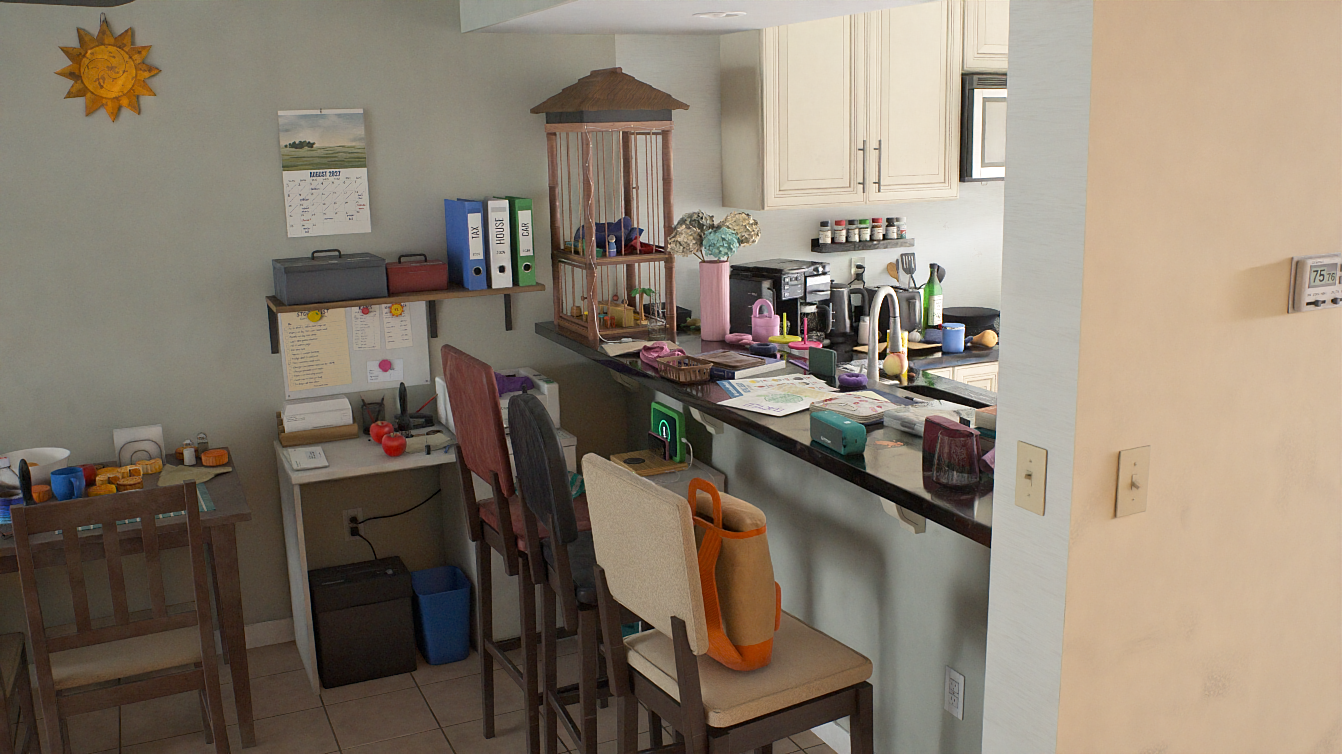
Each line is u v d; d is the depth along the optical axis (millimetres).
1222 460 2012
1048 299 1872
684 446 3876
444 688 3819
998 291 5294
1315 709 2270
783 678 2229
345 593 3784
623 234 4072
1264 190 1937
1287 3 1885
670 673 2270
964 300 5221
